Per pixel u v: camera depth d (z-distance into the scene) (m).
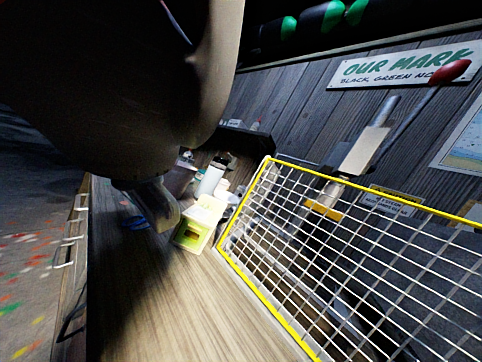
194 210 0.239
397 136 0.257
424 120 0.429
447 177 0.381
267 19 1.590
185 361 0.110
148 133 0.087
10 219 0.684
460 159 0.373
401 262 0.194
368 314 0.263
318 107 0.634
